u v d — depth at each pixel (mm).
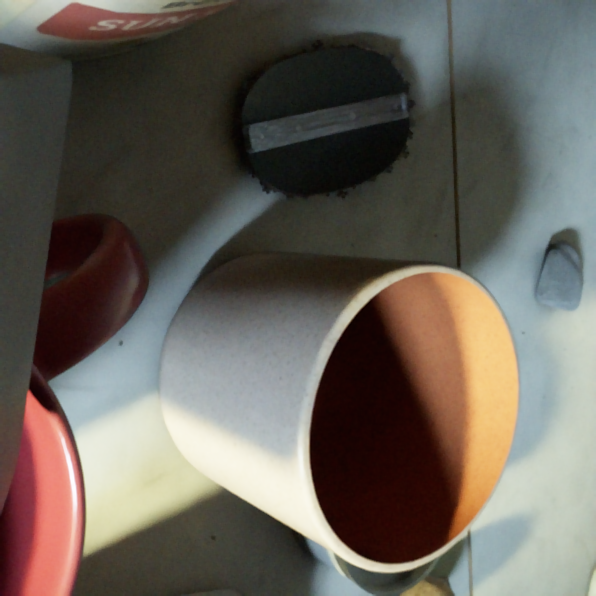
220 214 239
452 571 322
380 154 265
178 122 228
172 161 228
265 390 175
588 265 353
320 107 254
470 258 307
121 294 133
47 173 74
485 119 303
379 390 251
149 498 236
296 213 256
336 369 267
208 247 238
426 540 198
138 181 222
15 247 66
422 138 285
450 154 294
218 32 232
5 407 82
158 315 231
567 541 368
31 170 65
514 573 347
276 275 201
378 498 223
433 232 294
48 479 126
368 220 274
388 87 263
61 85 70
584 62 335
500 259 318
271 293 193
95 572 228
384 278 172
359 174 261
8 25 163
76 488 117
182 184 231
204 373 200
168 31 183
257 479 184
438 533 199
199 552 249
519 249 324
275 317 184
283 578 270
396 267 176
